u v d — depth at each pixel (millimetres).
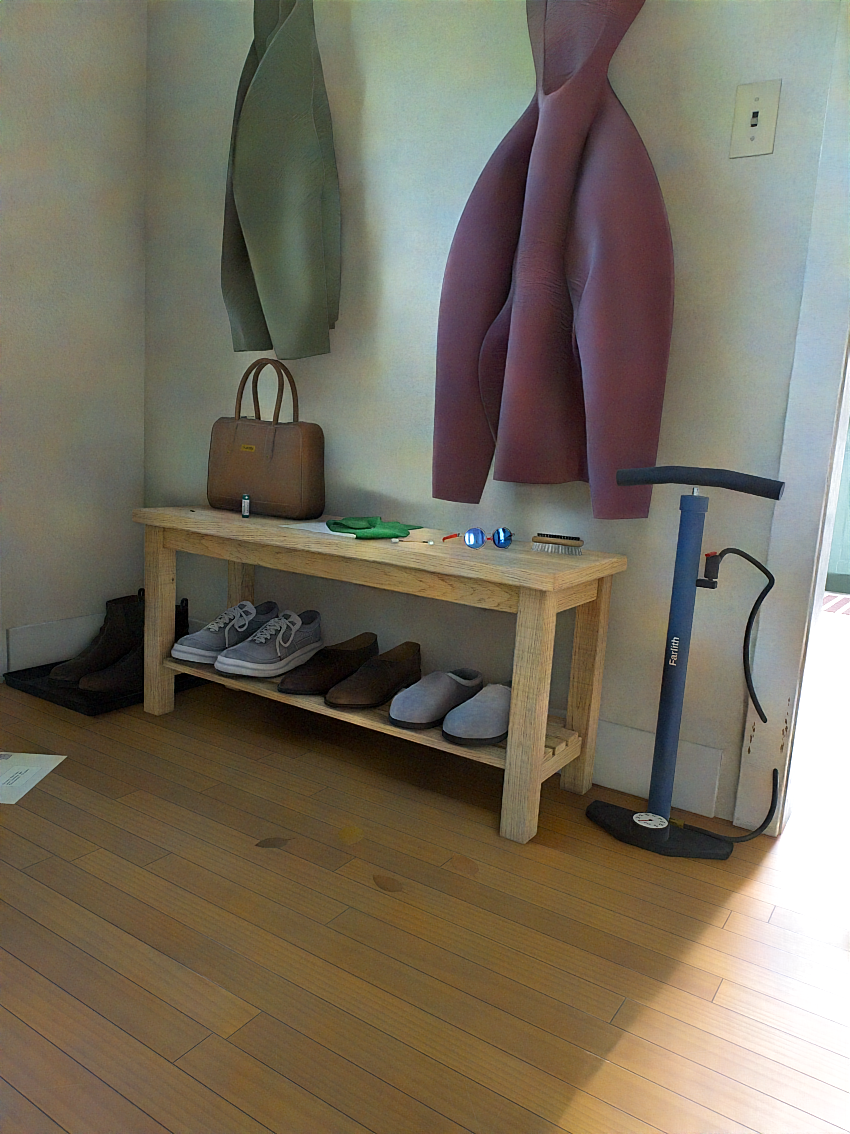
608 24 1402
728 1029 960
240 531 1624
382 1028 927
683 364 1468
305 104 1741
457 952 1072
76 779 1509
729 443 1440
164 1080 835
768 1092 869
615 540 1571
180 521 1717
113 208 2105
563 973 1043
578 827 1443
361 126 1787
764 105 1351
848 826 1513
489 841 1373
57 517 2096
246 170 1734
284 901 1163
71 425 2093
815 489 1357
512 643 1715
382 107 1753
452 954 1067
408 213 1745
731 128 1386
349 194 1822
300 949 1058
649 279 1412
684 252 1448
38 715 1814
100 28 2008
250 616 1912
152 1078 837
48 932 1061
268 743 1736
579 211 1416
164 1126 781
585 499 1595
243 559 1670
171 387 2199
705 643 1498
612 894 1234
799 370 1352
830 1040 952
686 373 1467
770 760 1441
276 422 1764
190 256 2110
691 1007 994
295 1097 824
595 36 1405
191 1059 865
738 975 1061
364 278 1824
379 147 1767
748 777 1464
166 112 2104
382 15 1730
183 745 1697
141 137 2143
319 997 971
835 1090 877
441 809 1479
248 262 1852
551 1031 939
